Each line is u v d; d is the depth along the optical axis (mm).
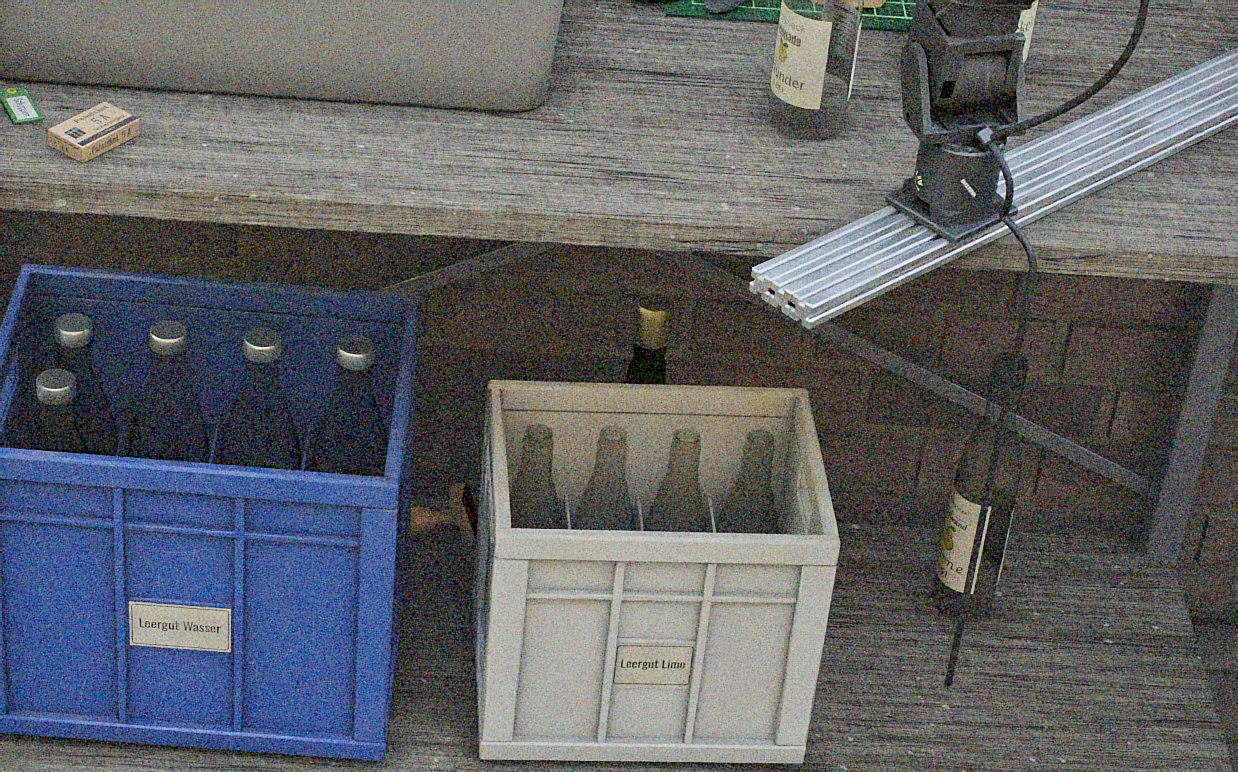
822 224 2027
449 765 2535
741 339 2781
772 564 2430
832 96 2183
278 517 2367
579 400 2569
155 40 2070
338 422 2640
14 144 2022
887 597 2784
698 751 2542
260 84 2096
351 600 2419
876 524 2921
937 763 2593
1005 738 2629
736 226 2021
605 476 2623
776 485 2644
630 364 2626
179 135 2052
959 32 1922
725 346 2786
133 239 2700
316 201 2002
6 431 2471
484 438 2587
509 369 2798
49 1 2047
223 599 2421
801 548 2409
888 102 2183
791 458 2596
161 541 2384
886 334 2781
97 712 2501
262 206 2004
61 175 1994
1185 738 2651
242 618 2423
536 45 2079
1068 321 2782
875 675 2687
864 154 2114
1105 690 2697
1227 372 2814
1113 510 2920
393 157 2052
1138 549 2883
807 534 2513
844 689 2666
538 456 2603
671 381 2809
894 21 2288
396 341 2584
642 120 2127
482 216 2012
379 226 2016
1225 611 3010
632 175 2061
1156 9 2352
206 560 2395
